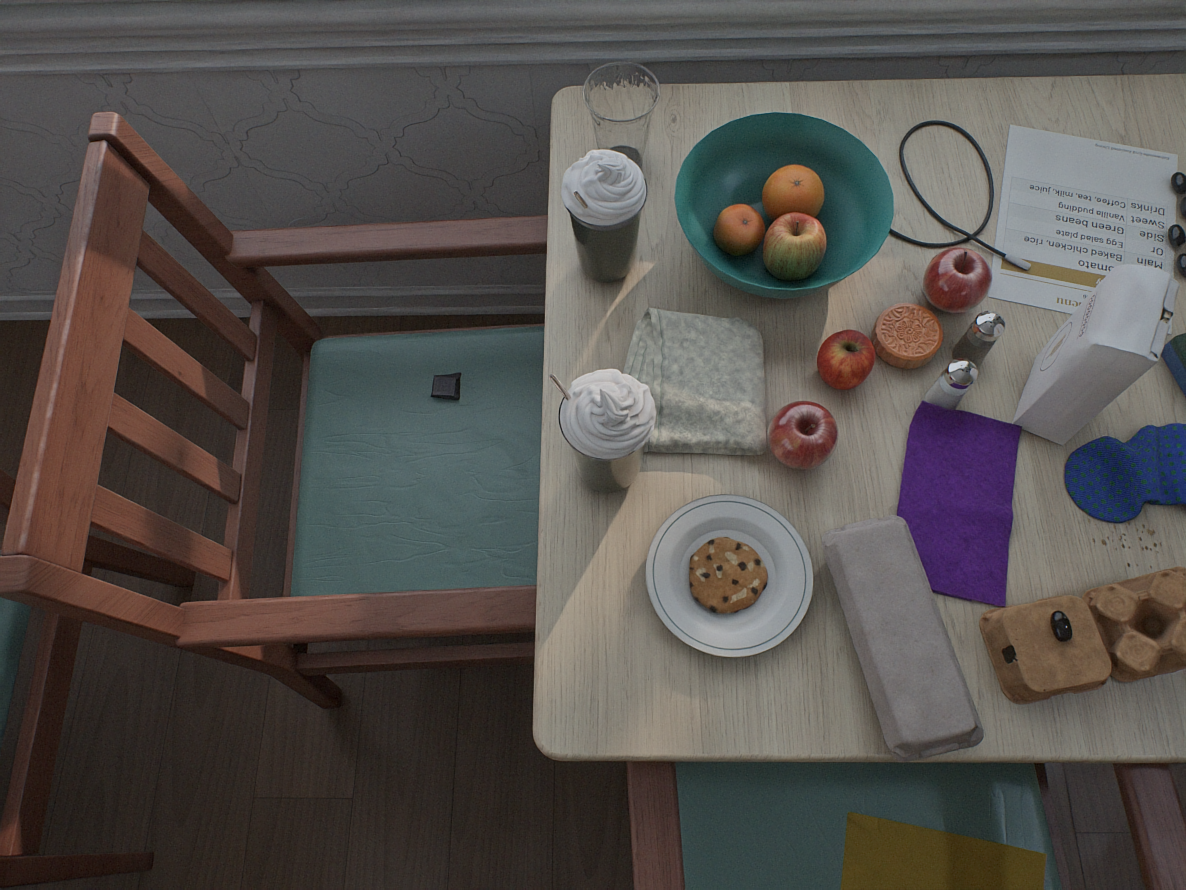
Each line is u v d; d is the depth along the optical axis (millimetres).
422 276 1875
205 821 1604
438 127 1472
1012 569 983
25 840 1253
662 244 1161
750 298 1126
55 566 869
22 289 1929
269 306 1372
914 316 1080
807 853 1134
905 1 1215
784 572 977
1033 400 997
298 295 1931
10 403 1941
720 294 1129
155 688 1697
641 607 981
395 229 1261
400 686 1683
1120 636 923
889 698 873
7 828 1234
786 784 1166
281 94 1407
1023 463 1030
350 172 1576
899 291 1123
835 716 930
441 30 1274
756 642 944
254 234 1262
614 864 1555
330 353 1433
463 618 1048
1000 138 1209
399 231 1260
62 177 1592
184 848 1588
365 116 1450
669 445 1039
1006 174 1184
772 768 1174
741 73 1363
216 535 1810
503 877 1553
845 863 1127
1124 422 1045
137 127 1476
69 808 1620
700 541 1000
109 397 988
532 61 1330
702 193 1146
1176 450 1023
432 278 1882
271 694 1686
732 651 940
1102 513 1000
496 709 1662
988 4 1216
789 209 1106
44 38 1290
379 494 1338
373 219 1698
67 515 907
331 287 1915
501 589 1061
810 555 997
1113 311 877
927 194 1178
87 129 1481
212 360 1965
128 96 1413
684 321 1071
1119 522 997
